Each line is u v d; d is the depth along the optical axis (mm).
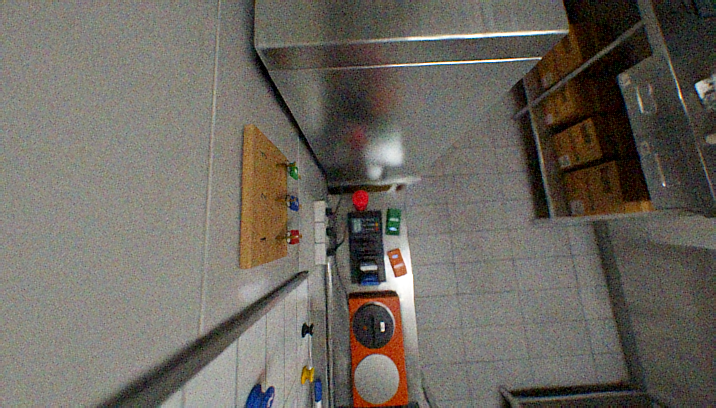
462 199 1726
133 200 132
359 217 802
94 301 110
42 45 97
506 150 1793
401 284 817
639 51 1374
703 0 925
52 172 98
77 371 102
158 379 137
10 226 85
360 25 252
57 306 97
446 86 338
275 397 294
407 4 257
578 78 1536
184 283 167
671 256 1284
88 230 110
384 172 819
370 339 718
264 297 300
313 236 638
